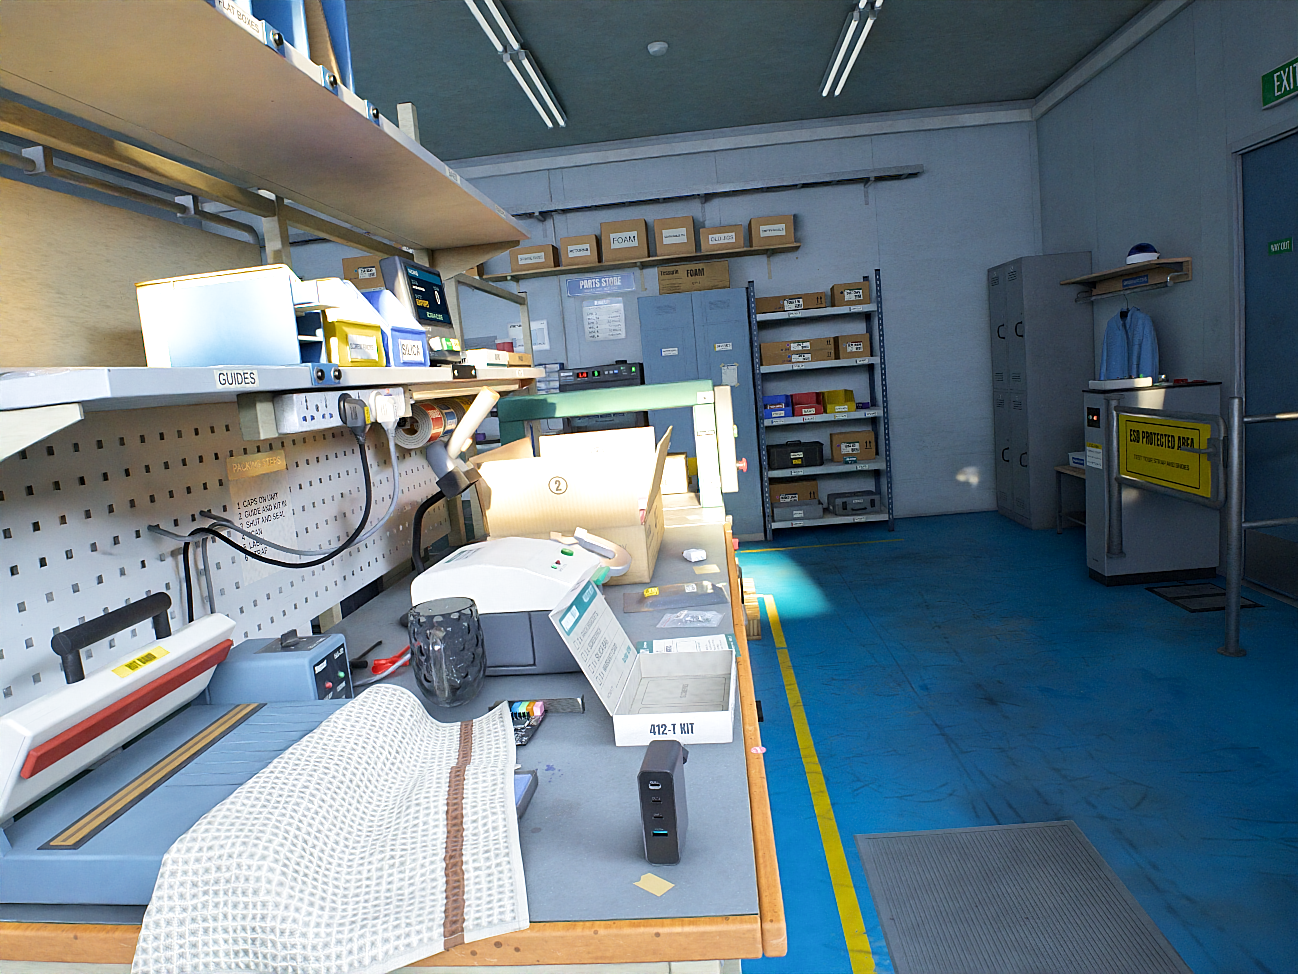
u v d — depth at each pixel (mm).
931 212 5972
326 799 734
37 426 576
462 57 4248
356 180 1363
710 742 886
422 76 4449
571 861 687
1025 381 5355
